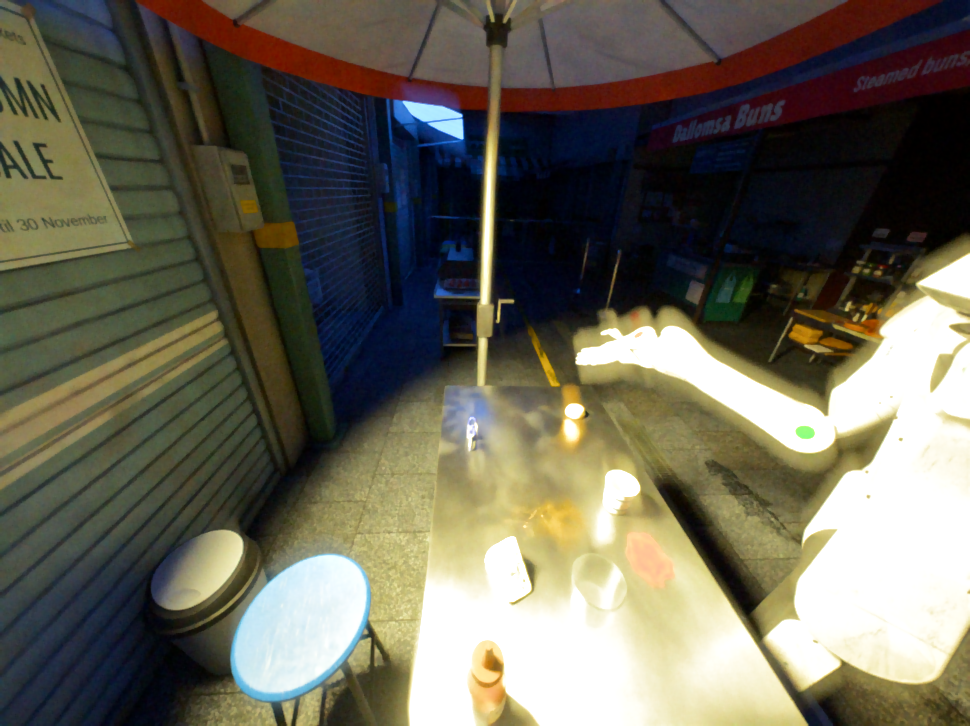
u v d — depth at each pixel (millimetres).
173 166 1227
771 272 5818
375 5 1266
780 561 1661
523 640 527
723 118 2507
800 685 631
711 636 543
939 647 448
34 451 870
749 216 6404
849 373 3446
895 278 2946
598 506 761
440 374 3187
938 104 3916
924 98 3544
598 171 8673
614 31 1345
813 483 2138
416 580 1508
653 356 806
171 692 1147
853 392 613
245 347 1642
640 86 1587
